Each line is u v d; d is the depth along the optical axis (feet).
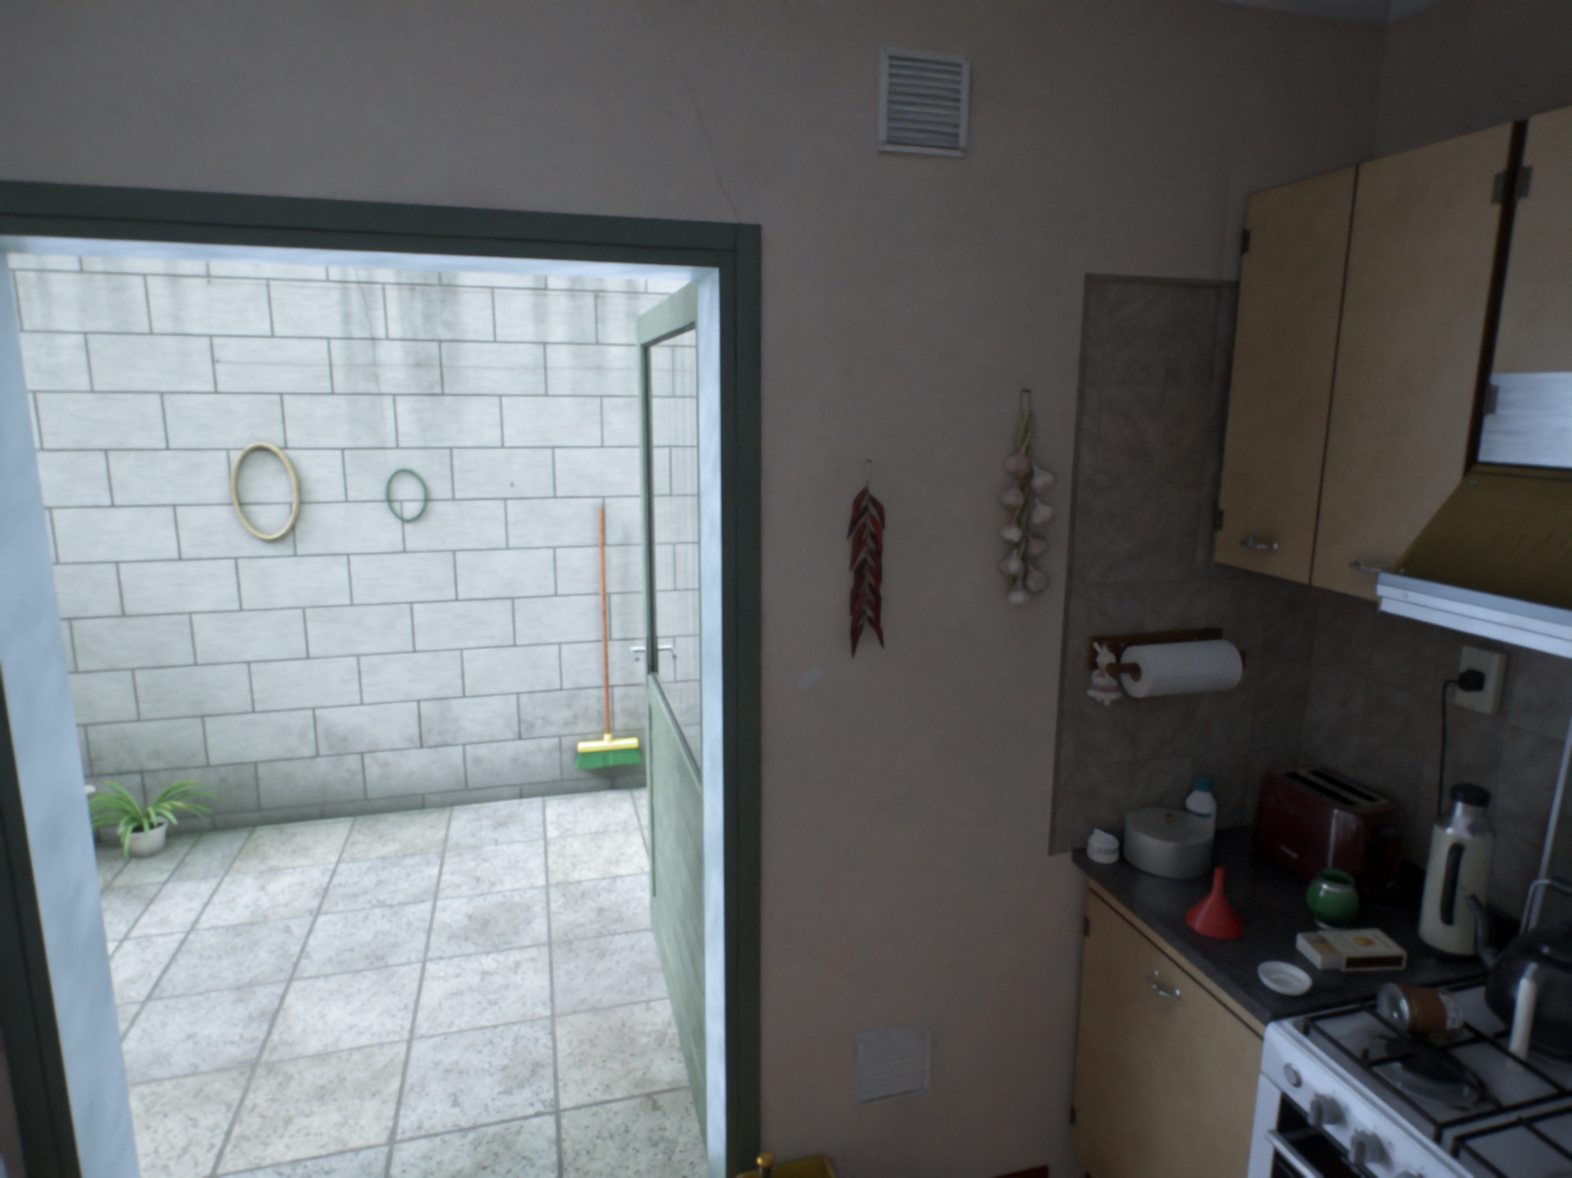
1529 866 5.563
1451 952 5.422
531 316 13.065
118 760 12.694
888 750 6.216
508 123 4.919
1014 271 5.832
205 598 12.613
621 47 4.998
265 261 5.204
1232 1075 5.388
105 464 12.016
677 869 8.764
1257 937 5.664
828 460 5.733
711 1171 7.038
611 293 13.296
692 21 5.068
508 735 14.059
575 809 13.970
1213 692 6.852
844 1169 6.751
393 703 13.532
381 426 12.806
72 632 12.275
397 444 12.913
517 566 13.638
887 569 5.973
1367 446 5.217
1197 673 6.231
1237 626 6.801
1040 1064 7.060
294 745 13.266
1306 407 5.613
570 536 13.765
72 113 4.416
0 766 4.819
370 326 12.545
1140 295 6.097
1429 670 6.131
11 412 4.942
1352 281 5.263
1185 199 6.057
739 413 5.492
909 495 5.920
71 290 11.578
